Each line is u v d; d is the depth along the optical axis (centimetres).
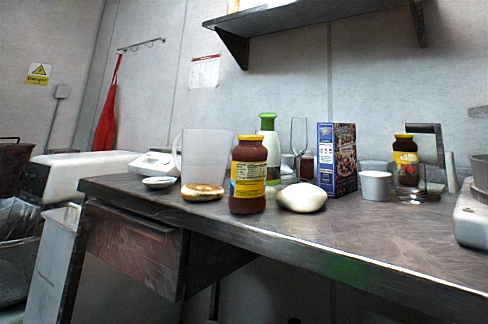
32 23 251.9
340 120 120.9
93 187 87.3
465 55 100.6
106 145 217.5
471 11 103.0
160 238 61.6
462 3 105.4
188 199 66.9
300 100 134.7
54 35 263.9
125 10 271.1
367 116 114.9
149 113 203.8
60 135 257.4
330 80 128.3
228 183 89.9
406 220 56.9
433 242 46.3
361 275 39.9
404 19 116.3
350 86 122.3
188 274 62.0
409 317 91.0
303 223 54.2
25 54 245.1
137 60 233.1
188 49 196.0
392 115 109.5
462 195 58.0
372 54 120.3
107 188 82.7
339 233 49.4
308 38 141.1
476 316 32.4
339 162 76.9
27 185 142.5
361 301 99.5
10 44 238.2
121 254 73.1
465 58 100.3
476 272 37.1
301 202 61.5
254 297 122.5
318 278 109.5
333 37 133.2
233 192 60.4
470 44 100.6
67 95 261.8
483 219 44.1
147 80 216.5
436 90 103.0
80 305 98.5
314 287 109.6
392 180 99.7
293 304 112.5
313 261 44.1
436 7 110.3
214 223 57.0
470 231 44.3
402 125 106.6
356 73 122.2
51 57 259.7
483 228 43.6
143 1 254.0
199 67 183.8
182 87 189.1
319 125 80.7
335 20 134.9
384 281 38.1
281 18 135.5
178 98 188.6
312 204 61.4
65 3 274.8
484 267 38.5
